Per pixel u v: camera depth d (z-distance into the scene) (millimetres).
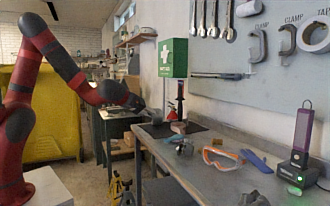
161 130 1141
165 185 1246
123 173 2210
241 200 492
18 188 706
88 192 1841
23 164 2165
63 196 750
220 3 1024
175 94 1641
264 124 861
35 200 718
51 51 752
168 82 1751
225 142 956
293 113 704
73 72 802
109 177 1909
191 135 1061
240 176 642
